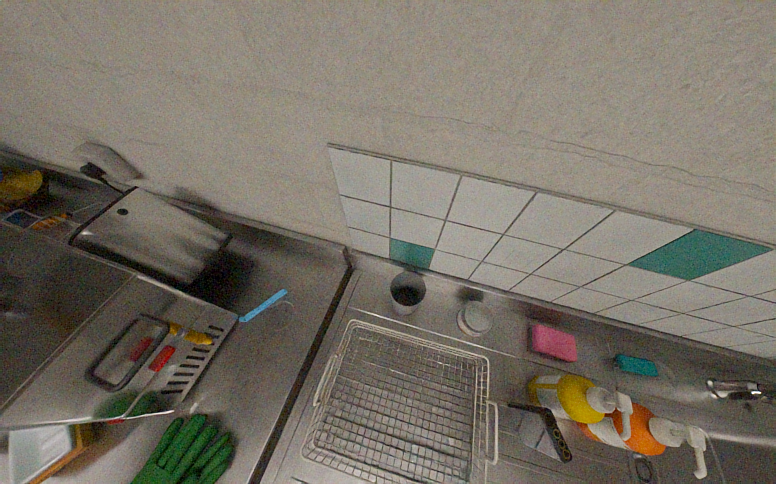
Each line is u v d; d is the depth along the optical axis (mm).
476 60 189
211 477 352
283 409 435
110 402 298
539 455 408
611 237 294
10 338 239
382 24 187
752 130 169
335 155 316
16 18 273
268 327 517
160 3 217
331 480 377
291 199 458
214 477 353
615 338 521
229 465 376
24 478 318
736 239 243
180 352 388
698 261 283
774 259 246
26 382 219
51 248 312
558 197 269
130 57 280
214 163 429
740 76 148
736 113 164
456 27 175
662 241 275
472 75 199
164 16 227
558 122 210
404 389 463
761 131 167
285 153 351
